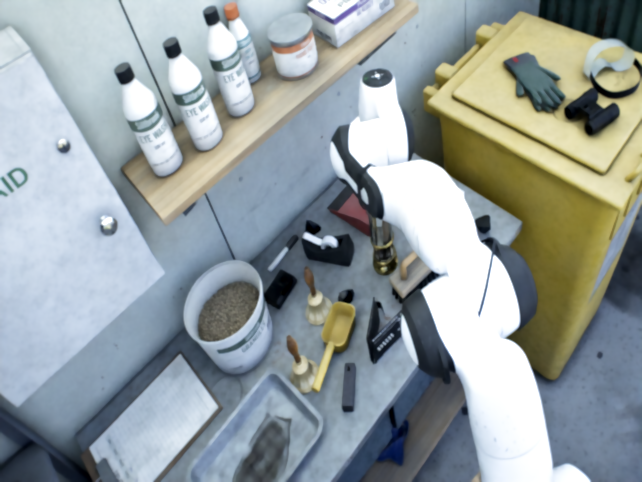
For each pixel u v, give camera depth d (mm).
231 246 1395
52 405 1147
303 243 1413
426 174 742
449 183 728
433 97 1574
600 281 1727
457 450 1932
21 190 795
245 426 1171
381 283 1365
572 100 1439
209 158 1028
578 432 1905
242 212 1378
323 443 1124
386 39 1334
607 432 1889
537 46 1627
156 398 1248
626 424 1896
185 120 996
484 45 1778
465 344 658
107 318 1008
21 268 841
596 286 1688
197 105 976
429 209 689
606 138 1327
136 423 1215
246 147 1033
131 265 1005
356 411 1158
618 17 2122
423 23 1683
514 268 677
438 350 655
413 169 767
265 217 1456
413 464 1685
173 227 1220
